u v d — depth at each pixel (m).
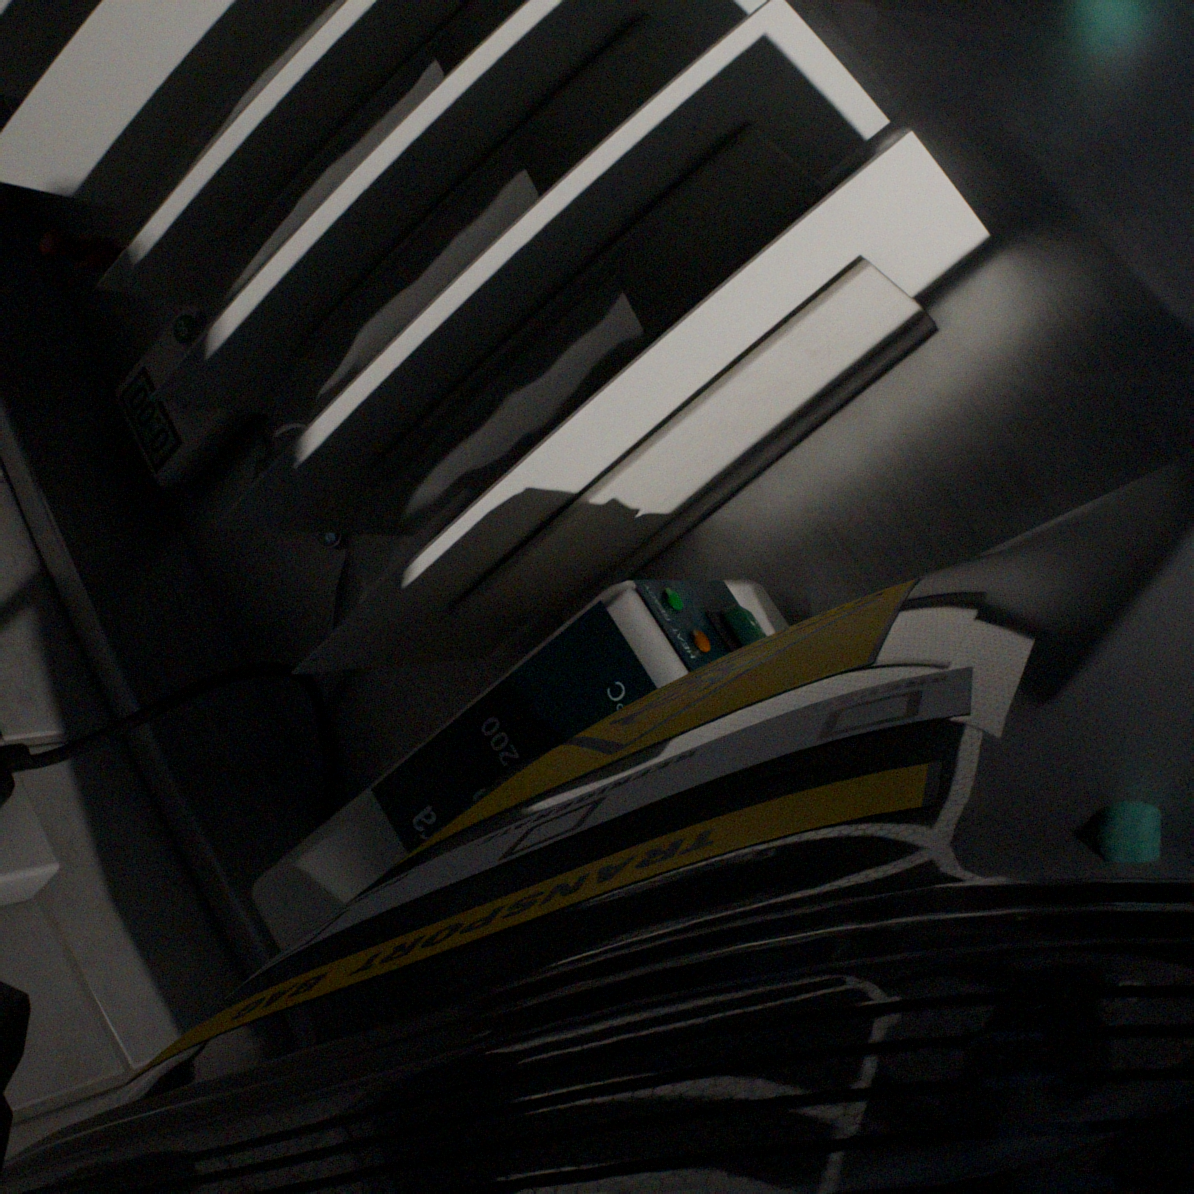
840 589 0.508
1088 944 0.052
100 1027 0.478
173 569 0.651
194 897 0.561
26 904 0.484
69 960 0.487
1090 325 0.452
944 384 0.482
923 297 0.483
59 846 0.516
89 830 0.535
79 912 0.504
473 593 0.488
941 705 0.095
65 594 0.593
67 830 0.525
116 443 0.673
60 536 0.596
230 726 0.615
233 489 0.655
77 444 0.645
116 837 0.545
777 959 0.058
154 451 0.648
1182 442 0.439
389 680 0.613
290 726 0.644
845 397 0.497
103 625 0.585
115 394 0.666
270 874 0.480
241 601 0.655
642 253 0.463
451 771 0.436
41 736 0.546
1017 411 0.469
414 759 0.443
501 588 0.492
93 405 0.676
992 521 0.477
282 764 0.628
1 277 0.672
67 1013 0.468
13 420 0.614
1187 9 0.416
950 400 0.482
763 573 0.523
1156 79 0.427
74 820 0.531
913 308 0.465
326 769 0.626
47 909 0.493
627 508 0.491
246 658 0.656
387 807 0.449
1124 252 0.443
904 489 0.493
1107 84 0.437
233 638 0.658
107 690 0.581
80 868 0.518
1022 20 0.451
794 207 0.492
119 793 0.562
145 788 0.577
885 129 0.484
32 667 0.563
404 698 0.609
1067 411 0.460
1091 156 0.445
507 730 0.424
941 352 0.482
